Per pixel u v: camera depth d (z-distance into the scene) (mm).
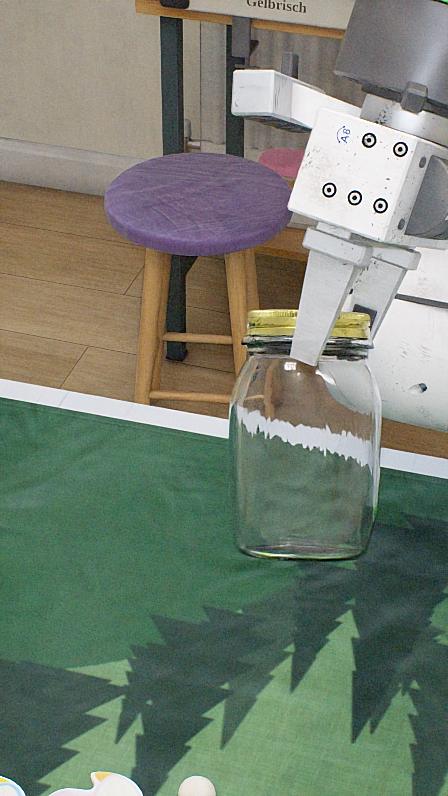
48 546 1273
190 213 2392
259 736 1109
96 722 1119
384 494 1328
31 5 3224
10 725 1116
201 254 2333
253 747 1101
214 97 3130
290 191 2452
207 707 1131
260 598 1224
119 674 1157
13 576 1243
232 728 1115
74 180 3420
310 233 847
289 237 2869
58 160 3403
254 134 3155
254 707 1131
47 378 2861
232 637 1189
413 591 1231
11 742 1104
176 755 1095
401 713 1127
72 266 3181
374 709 1130
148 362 2528
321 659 1171
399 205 824
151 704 1133
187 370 2883
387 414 1168
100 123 3335
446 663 1168
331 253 843
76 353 2927
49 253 3222
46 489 1332
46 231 3296
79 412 1421
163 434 1395
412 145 812
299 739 1107
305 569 1251
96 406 1434
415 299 1127
